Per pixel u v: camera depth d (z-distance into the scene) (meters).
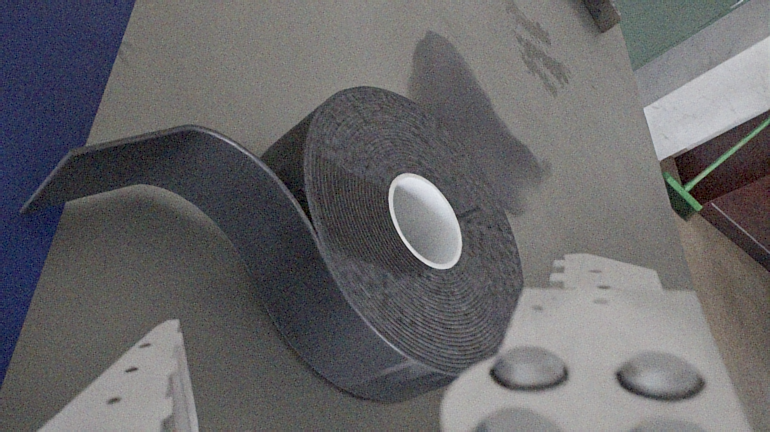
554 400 0.050
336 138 0.167
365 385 0.163
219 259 0.160
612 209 0.335
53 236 0.132
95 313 0.134
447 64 0.283
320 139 0.162
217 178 0.150
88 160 0.120
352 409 0.167
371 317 0.147
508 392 0.052
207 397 0.142
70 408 0.081
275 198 0.148
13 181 0.131
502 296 0.188
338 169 0.162
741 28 2.615
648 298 0.067
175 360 0.094
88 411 0.080
